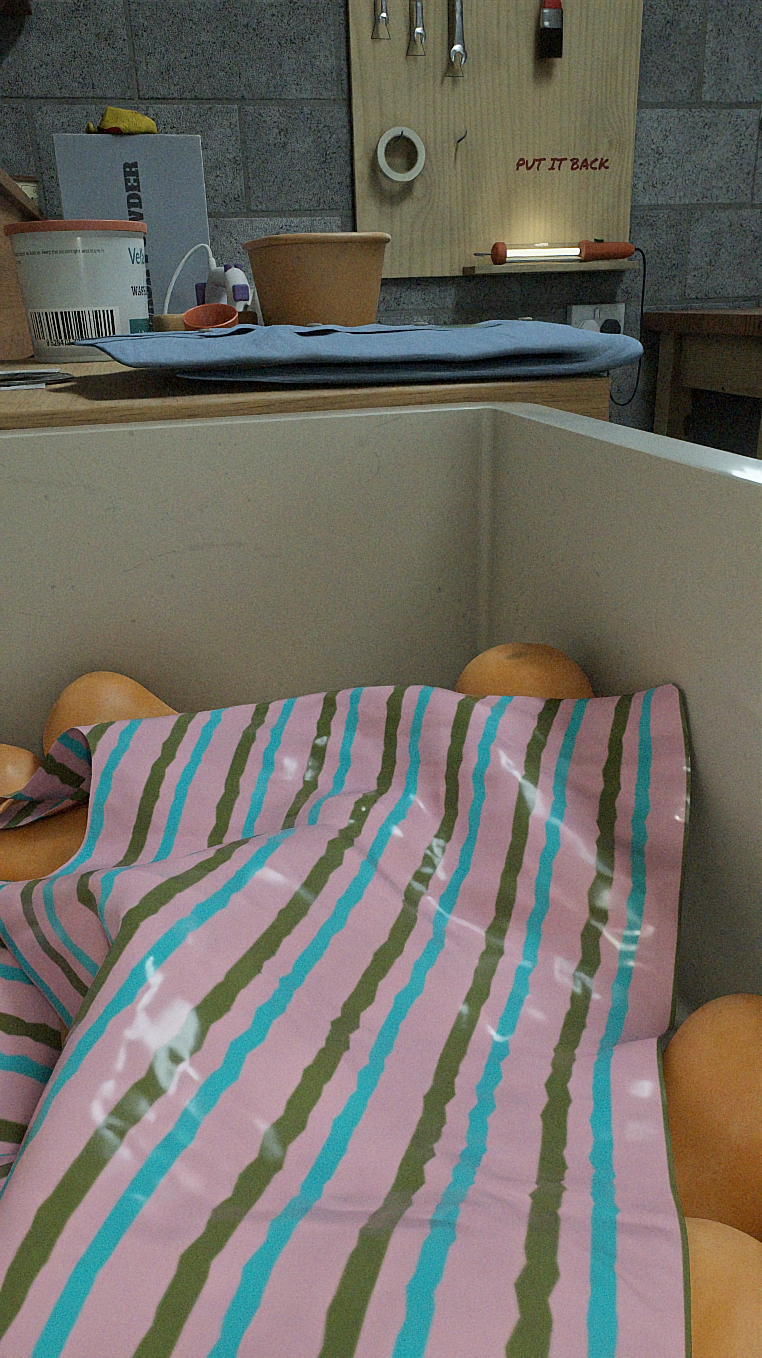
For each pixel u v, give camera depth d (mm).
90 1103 221
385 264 2302
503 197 2310
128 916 270
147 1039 240
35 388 662
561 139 2294
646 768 390
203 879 304
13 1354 179
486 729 402
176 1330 178
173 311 1765
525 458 524
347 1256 189
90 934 303
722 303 2555
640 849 367
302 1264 189
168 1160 216
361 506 571
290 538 567
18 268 928
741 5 2300
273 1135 235
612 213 2384
